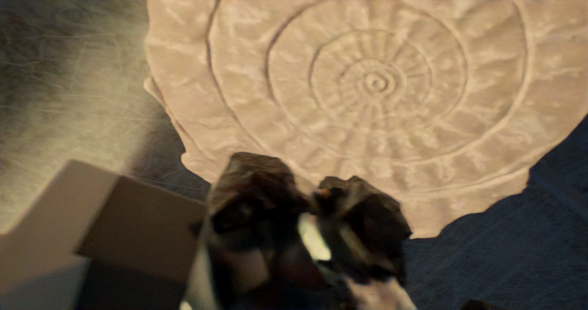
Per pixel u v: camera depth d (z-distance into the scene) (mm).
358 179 79
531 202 162
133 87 146
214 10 122
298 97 133
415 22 115
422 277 192
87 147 163
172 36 128
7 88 150
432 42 118
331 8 116
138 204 58
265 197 66
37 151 166
